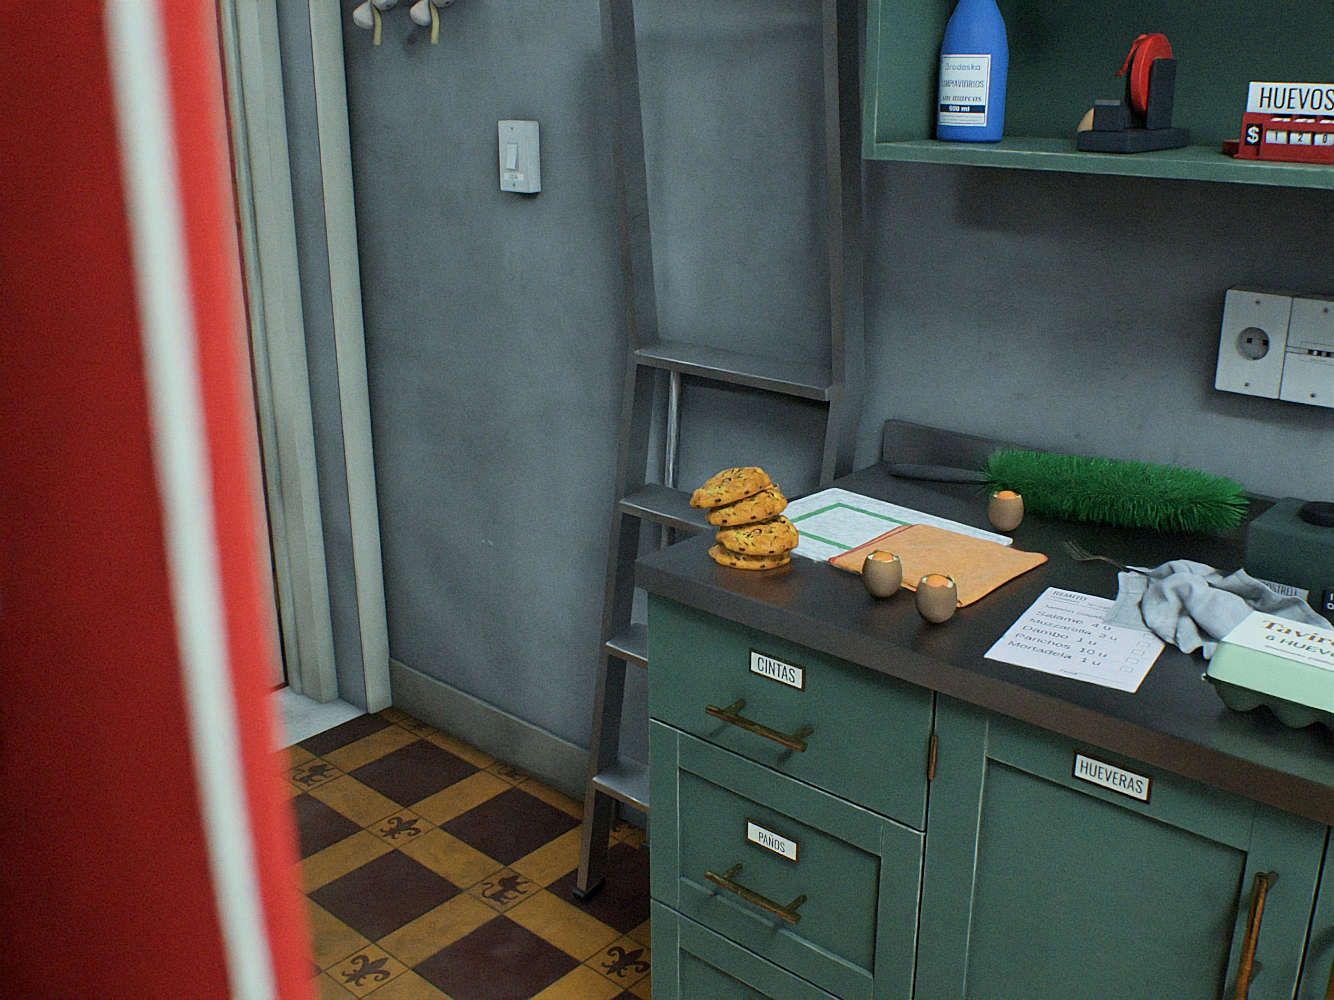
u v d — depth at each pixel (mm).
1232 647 1163
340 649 3000
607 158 2176
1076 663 1284
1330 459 1524
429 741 2861
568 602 2522
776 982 1600
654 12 2035
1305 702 1122
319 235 2661
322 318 2725
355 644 2951
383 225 2625
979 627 1369
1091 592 1456
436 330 2592
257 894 145
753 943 1611
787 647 1454
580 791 2623
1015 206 1714
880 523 1661
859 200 1792
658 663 1602
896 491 1795
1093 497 1636
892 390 1913
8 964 220
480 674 2775
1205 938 1203
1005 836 1328
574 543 2469
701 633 1540
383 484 2845
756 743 1523
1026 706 1241
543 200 2302
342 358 2719
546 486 2483
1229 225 1537
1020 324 1751
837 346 1848
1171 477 1595
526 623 2626
